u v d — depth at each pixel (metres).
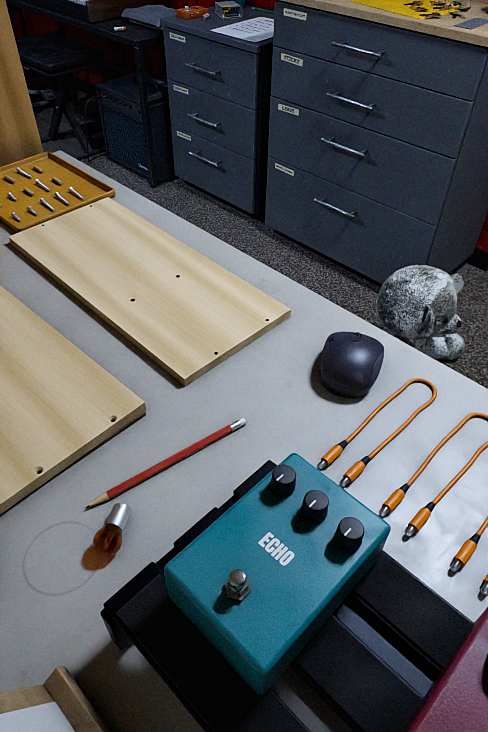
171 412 0.549
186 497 0.480
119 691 0.372
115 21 2.300
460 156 1.517
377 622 0.355
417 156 1.580
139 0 2.363
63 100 2.613
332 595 0.314
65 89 2.542
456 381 0.583
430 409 0.555
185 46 2.046
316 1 1.556
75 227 0.776
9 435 0.507
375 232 1.824
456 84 1.404
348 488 0.488
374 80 1.557
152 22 2.180
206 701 0.314
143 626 0.343
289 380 0.582
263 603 0.309
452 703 0.274
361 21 1.498
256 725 0.306
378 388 0.575
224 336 0.613
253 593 0.313
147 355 0.606
